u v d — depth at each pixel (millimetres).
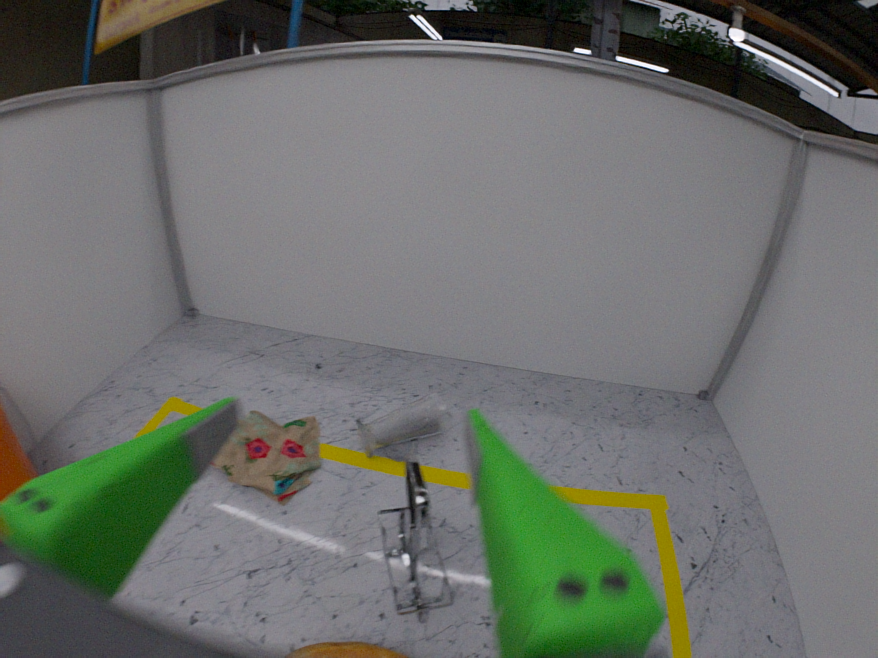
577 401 757
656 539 472
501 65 542
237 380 744
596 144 577
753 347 628
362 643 328
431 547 475
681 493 544
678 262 645
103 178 590
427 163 658
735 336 680
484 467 82
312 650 308
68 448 504
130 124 616
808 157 441
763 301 607
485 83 564
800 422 448
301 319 898
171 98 656
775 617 309
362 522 501
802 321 480
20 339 450
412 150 650
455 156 642
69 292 563
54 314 531
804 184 464
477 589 422
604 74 511
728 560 417
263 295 885
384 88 598
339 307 857
